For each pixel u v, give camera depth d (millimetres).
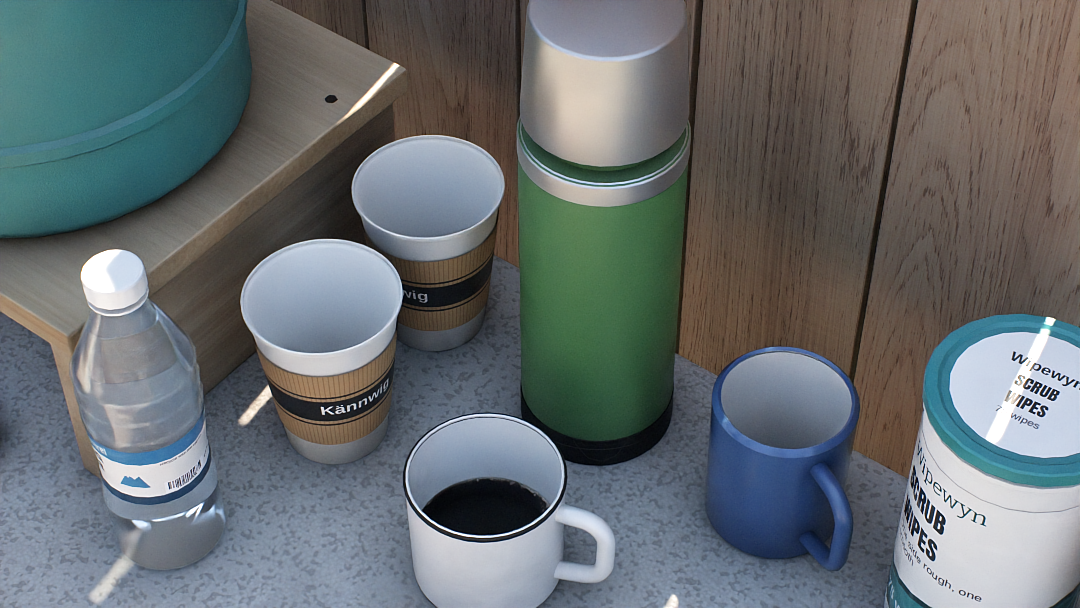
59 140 1037
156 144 1076
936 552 984
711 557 1109
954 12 1104
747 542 1100
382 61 1202
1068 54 1072
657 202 1016
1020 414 933
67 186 1061
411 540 1073
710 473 1097
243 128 1159
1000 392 943
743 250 1343
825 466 1046
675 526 1124
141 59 1034
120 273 973
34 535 1122
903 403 1331
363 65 1199
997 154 1147
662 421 1157
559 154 990
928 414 939
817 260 1302
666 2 973
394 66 1198
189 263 1103
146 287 983
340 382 1091
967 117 1144
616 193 998
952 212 1197
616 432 1135
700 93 1276
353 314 1157
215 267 1142
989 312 1228
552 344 1093
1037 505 926
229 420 1181
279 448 1165
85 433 1121
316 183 1189
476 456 1102
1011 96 1114
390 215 1210
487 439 1092
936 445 946
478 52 1395
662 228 1033
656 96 967
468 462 1104
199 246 1104
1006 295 1210
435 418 1181
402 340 1221
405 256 1146
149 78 1046
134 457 1029
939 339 1271
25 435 1173
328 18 1484
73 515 1132
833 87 1199
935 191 1195
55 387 1200
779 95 1232
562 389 1114
